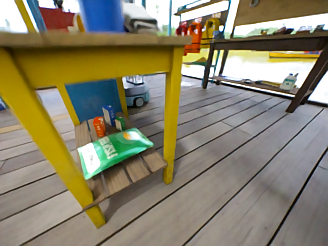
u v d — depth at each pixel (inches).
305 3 60.46
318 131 48.49
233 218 24.49
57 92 101.19
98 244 21.86
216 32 75.77
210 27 99.74
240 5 81.47
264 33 67.45
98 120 32.42
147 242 21.70
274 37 58.54
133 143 26.43
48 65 10.12
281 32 57.05
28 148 43.43
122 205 27.00
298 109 65.72
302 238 21.77
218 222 23.98
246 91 93.62
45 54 9.75
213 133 48.90
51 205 27.24
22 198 28.71
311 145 41.84
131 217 25.04
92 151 24.78
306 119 56.60
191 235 22.39
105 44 10.67
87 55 11.18
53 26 34.29
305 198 27.46
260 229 22.94
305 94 57.60
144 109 69.31
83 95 44.09
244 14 81.11
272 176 32.22
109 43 10.79
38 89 108.12
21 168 35.96
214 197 27.96
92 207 19.87
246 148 41.20
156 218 24.74
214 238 21.98
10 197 28.96
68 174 14.99
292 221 23.91
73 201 27.87
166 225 23.73
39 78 10.18
